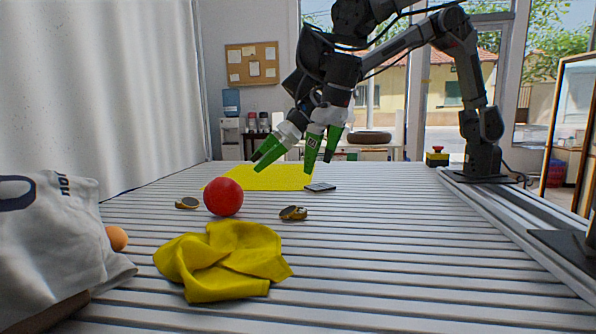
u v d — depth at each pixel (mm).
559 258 394
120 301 379
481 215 624
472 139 762
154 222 644
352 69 495
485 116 708
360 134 2776
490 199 607
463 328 316
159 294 390
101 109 806
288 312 348
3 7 577
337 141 621
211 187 636
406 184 890
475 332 310
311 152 520
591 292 344
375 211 671
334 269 437
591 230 375
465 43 663
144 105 975
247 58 4516
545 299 358
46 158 663
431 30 655
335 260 463
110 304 383
